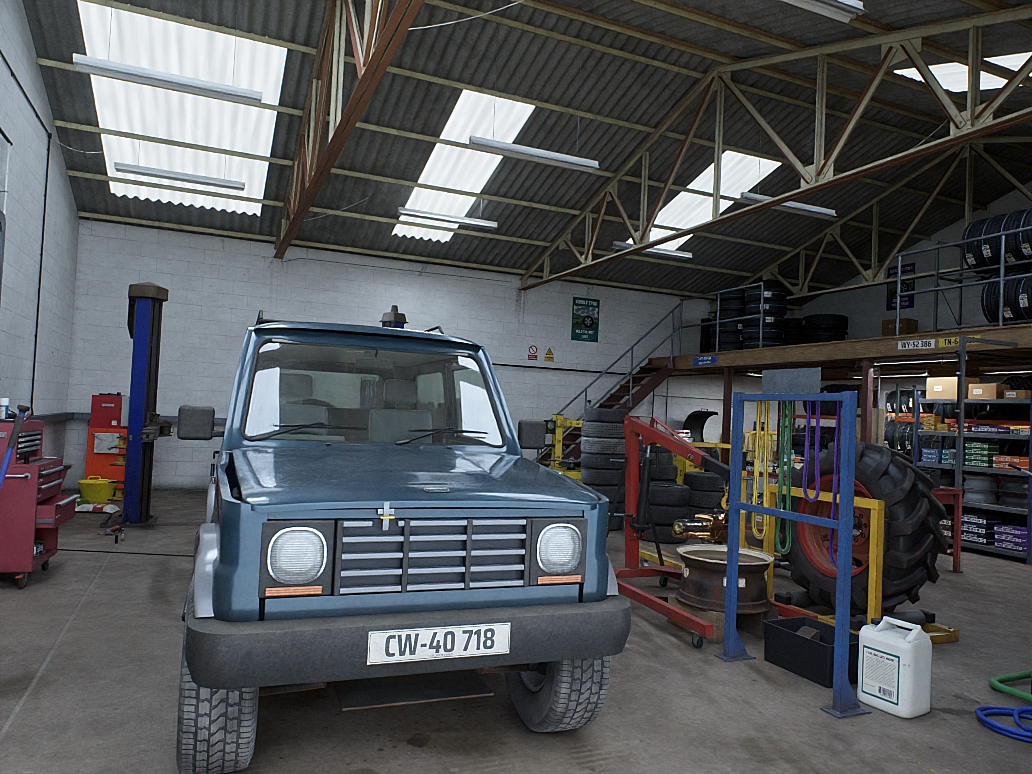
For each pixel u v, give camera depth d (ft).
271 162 31.882
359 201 35.961
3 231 21.616
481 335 43.750
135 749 9.762
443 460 10.714
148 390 26.803
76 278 35.429
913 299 44.404
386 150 32.107
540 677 11.315
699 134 32.575
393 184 34.643
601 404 46.157
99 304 35.807
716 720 11.608
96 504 29.242
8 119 22.658
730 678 13.548
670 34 25.770
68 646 13.595
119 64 20.669
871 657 12.523
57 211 30.465
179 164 32.210
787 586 21.541
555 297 45.743
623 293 47.720
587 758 10.112
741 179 36.305
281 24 25.183
